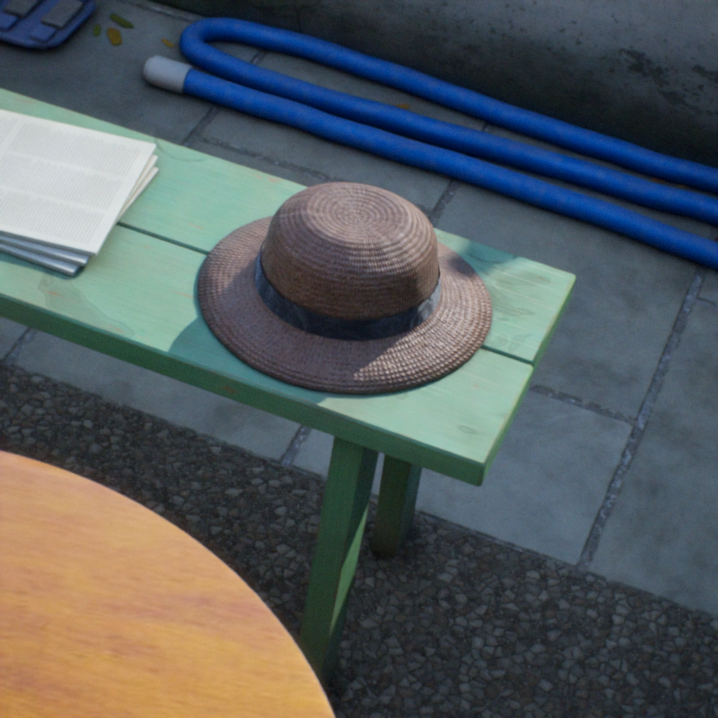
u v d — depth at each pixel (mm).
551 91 2976
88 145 2046
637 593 2287
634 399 2549
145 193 2024
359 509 1940
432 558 2292
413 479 2219
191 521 2291
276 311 1864
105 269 1923
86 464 2341
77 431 2382
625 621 2251
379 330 1851
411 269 1838
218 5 3107
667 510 2399
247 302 1887
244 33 3058
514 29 2932
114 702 1492
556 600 2264
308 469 2381
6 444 2349
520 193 2829
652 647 2225
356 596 2233
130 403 2431
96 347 1871
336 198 1874
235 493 2335
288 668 1539
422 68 3038
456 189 2854
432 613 2227
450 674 2161
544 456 2447
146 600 1575
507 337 1917
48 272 1910
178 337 1860
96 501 1651
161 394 2450
